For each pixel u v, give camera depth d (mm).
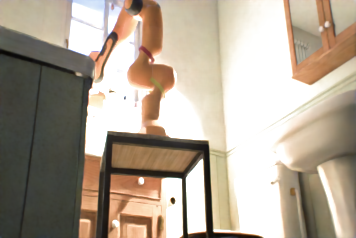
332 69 2145
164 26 3028
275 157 2440
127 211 1994
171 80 1848
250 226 2283
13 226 669
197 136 2861
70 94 796
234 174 2796
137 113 2651
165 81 1831
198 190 2699
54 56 791
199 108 2955
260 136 2594
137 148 1655
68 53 809
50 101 770
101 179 1811
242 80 2904
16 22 2407
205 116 2961
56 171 733
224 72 3146
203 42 3197
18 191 690
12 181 690
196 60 3094
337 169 1691
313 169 1824
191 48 3106
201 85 3039
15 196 685
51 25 2522
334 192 1704
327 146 1630
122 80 2865
